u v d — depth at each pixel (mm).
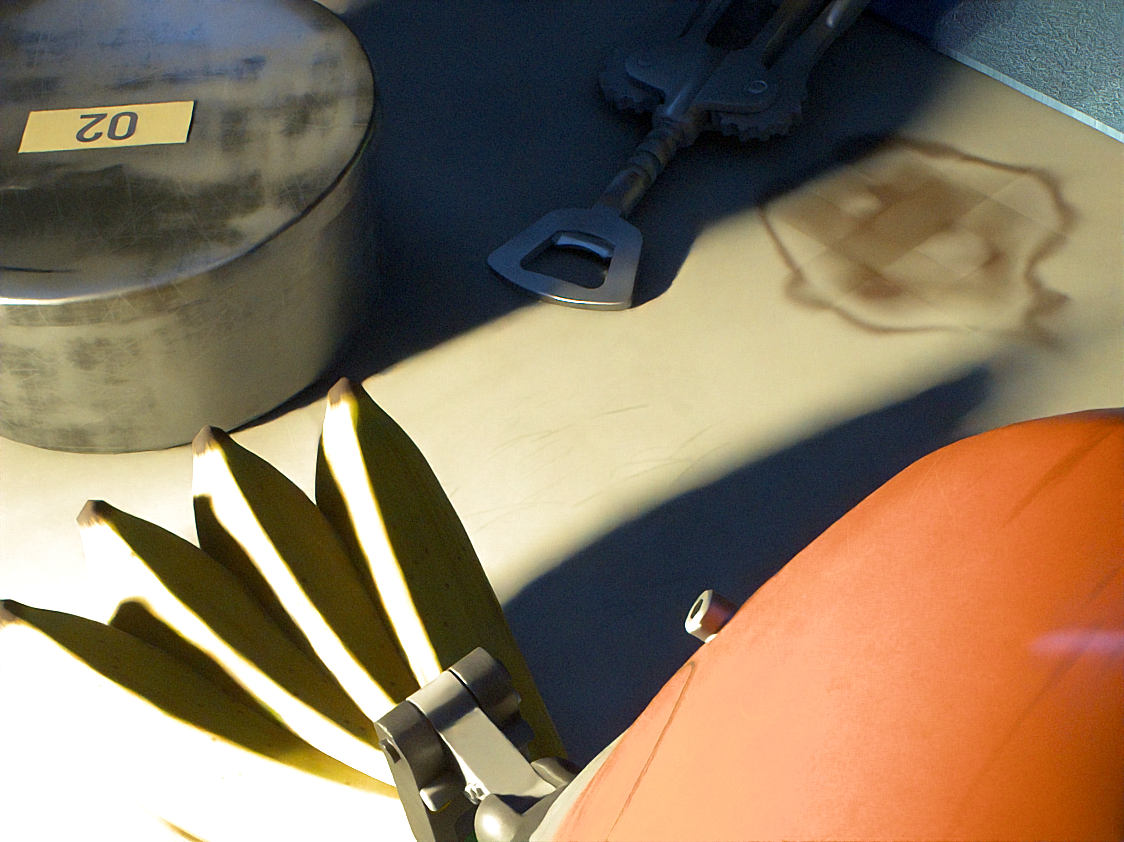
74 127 731
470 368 739
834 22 798
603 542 685
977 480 210
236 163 710
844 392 713
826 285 744
